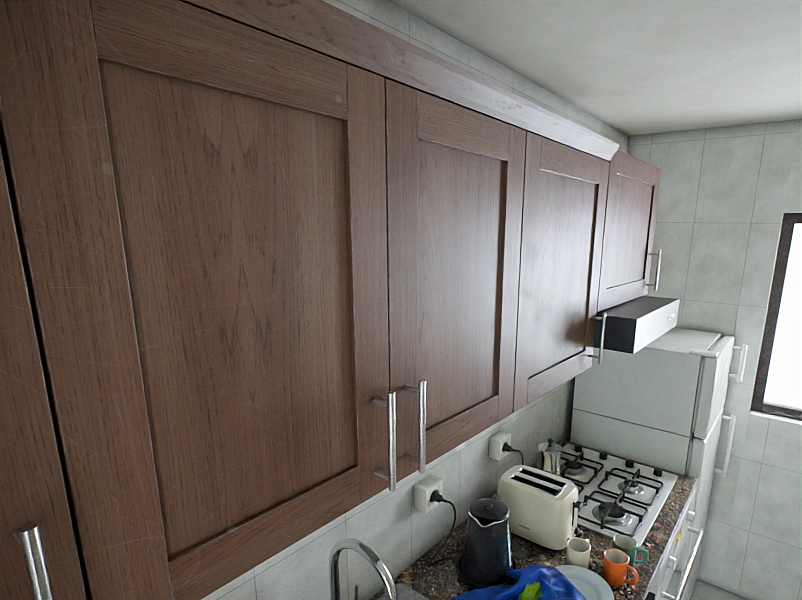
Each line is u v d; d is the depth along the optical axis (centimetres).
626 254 171.0
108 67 41.8
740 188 224.0
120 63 42.0
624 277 173.2
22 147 37.5
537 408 205.9
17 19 36.2
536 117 99.7
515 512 157.6
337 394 69.2
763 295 225.9
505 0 104.9
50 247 39.8
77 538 45.5
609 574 138.4
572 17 112.6
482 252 94.7
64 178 39.9
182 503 53.0
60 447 43.3
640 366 209.1
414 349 80.7
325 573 117.0
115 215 43.2
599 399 223.2
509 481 159.5
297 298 61.2
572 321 138.8
